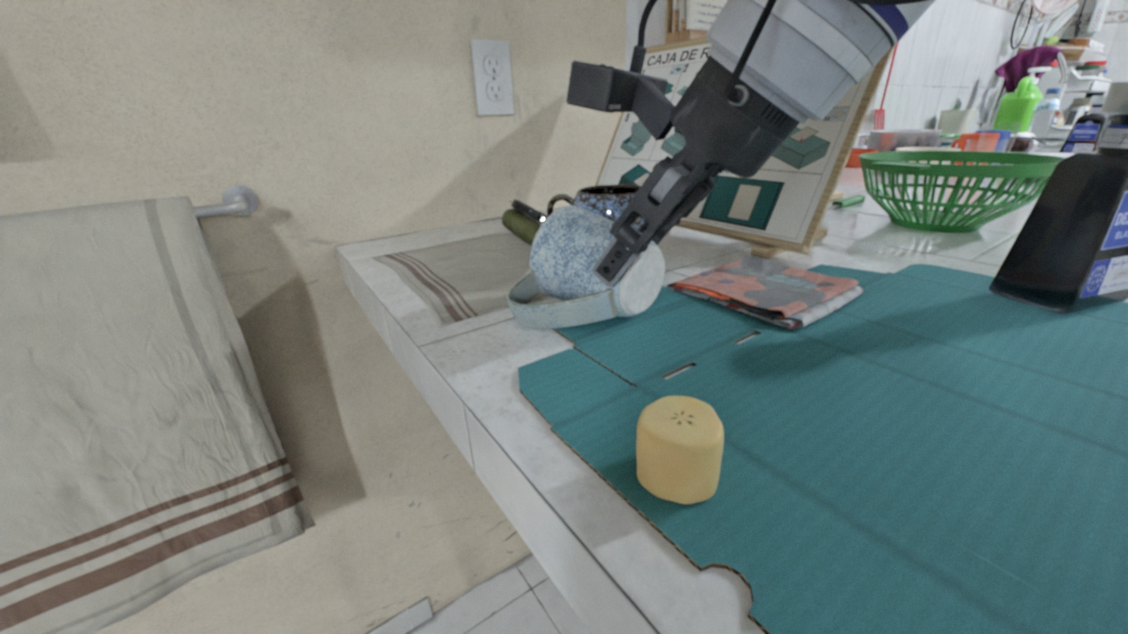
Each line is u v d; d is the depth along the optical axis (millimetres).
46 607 521
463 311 425
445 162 736
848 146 511
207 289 511
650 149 738
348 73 616
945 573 170
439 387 335
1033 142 1441
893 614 157
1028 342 331
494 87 735
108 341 478
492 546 1106
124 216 471
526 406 284
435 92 691
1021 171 537
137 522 552
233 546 626
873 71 505
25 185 479
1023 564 172
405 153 695
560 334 374
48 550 507
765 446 238
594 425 260
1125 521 188
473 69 709
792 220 542
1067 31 2342
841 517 195
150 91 511
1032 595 161
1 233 425
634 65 329
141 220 477
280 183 612
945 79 1784
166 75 514
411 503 919
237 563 747
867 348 330
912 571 171
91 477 511
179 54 515
